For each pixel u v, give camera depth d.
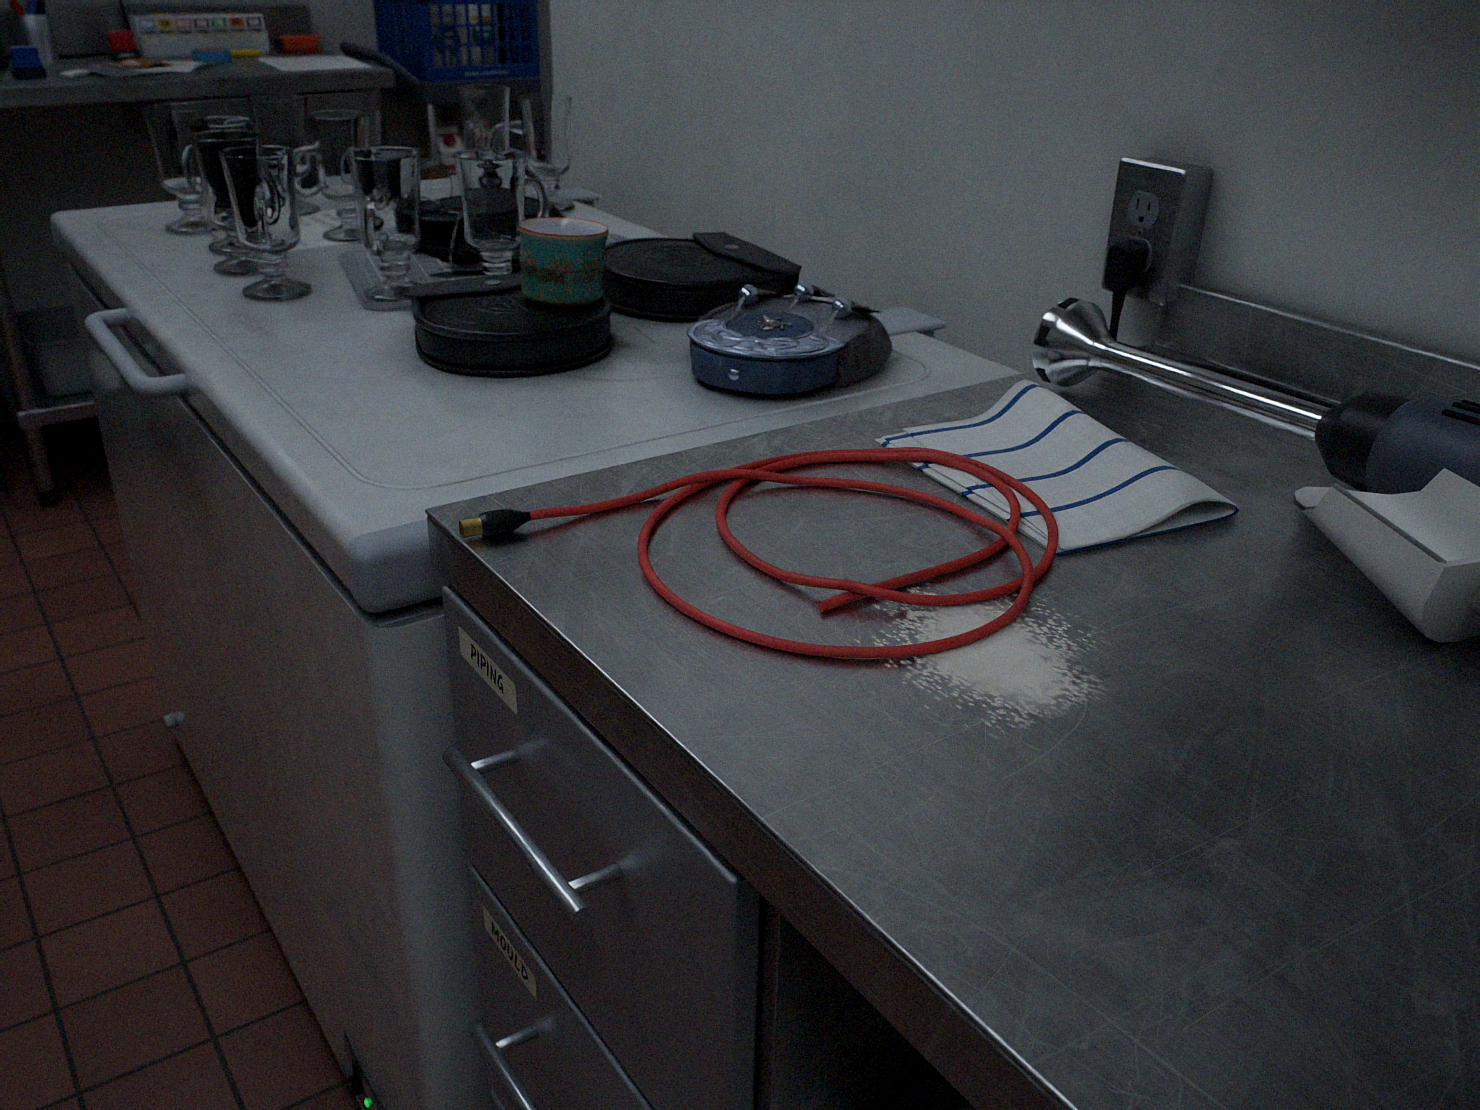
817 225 1.596
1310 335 1.058
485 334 1.173
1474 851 0.550
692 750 0.605
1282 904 0.518
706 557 0.784
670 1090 0.723
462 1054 1.110
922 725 0.627
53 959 1.711
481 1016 1.105
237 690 1.437
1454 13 0.929
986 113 1.322
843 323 1.221
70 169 3.231
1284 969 0.487
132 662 2.373
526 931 0.873
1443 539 0.750
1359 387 1.034
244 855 1.704
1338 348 1.041
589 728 0.706
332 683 1.043
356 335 1.302
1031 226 1.308
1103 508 0.836
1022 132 1.288
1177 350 1.171
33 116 3.145
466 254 1.535
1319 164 1.040
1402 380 1.003
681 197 1.839
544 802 0.782
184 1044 1.588
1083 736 0.621
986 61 1.305
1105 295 1.250
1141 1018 0.464
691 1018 0.674
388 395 1.146
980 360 1.268
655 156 1.870
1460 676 0.678
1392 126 0.984
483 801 0.755
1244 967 0.487
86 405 2.915
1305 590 0.761
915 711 0.638
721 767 0.593
